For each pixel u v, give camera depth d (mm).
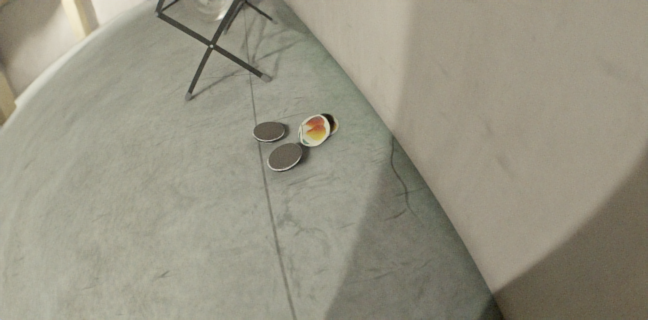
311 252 440
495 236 325
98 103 1024
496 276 328
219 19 1661
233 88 860
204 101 823
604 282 118
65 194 565
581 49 128
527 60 204
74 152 733
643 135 73
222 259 435
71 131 874
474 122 331
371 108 712
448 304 347
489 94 284
